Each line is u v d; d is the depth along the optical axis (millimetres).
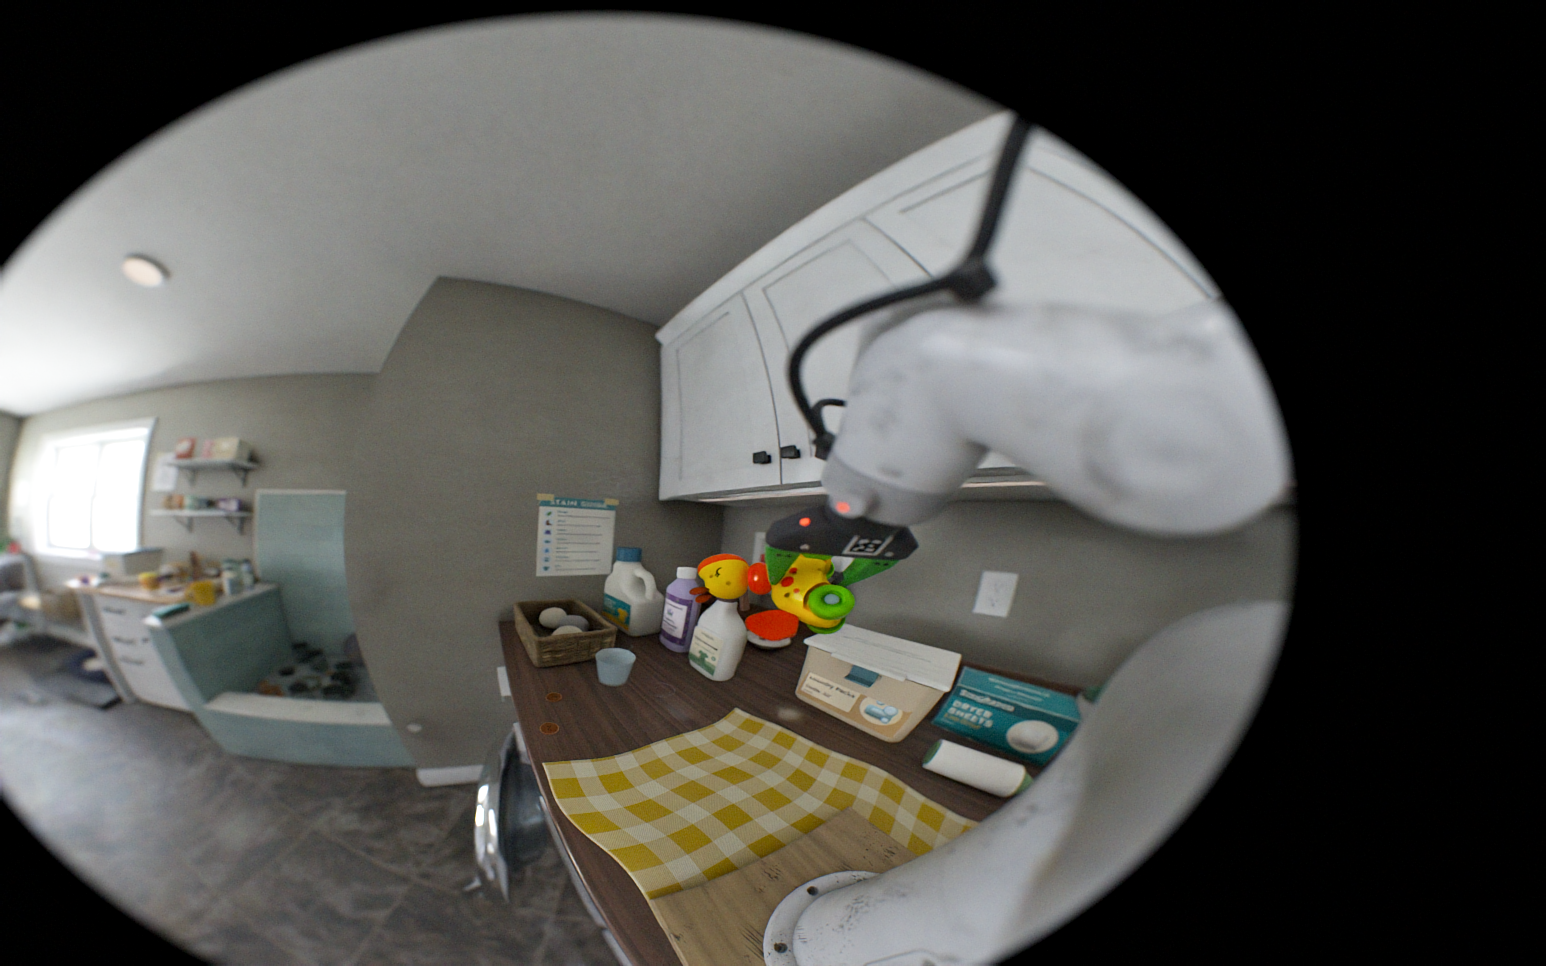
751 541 821
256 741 323
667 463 733
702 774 171
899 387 56
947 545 324
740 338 443
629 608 593
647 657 479
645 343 761
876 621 441
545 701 317
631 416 757
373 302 488
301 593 936
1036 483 104
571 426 685
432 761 545
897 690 172
